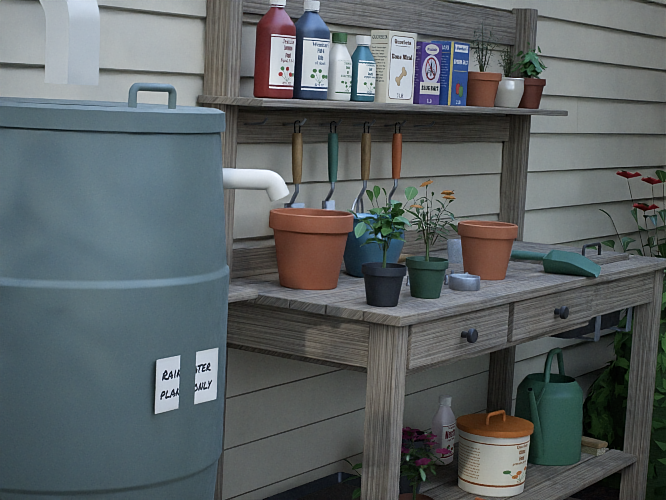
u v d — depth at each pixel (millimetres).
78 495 2208
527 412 4141
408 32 3902
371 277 3014
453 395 4401
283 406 3616
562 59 4819
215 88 3176
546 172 4806
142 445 2241
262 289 3193
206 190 2323
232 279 3331
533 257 3781
